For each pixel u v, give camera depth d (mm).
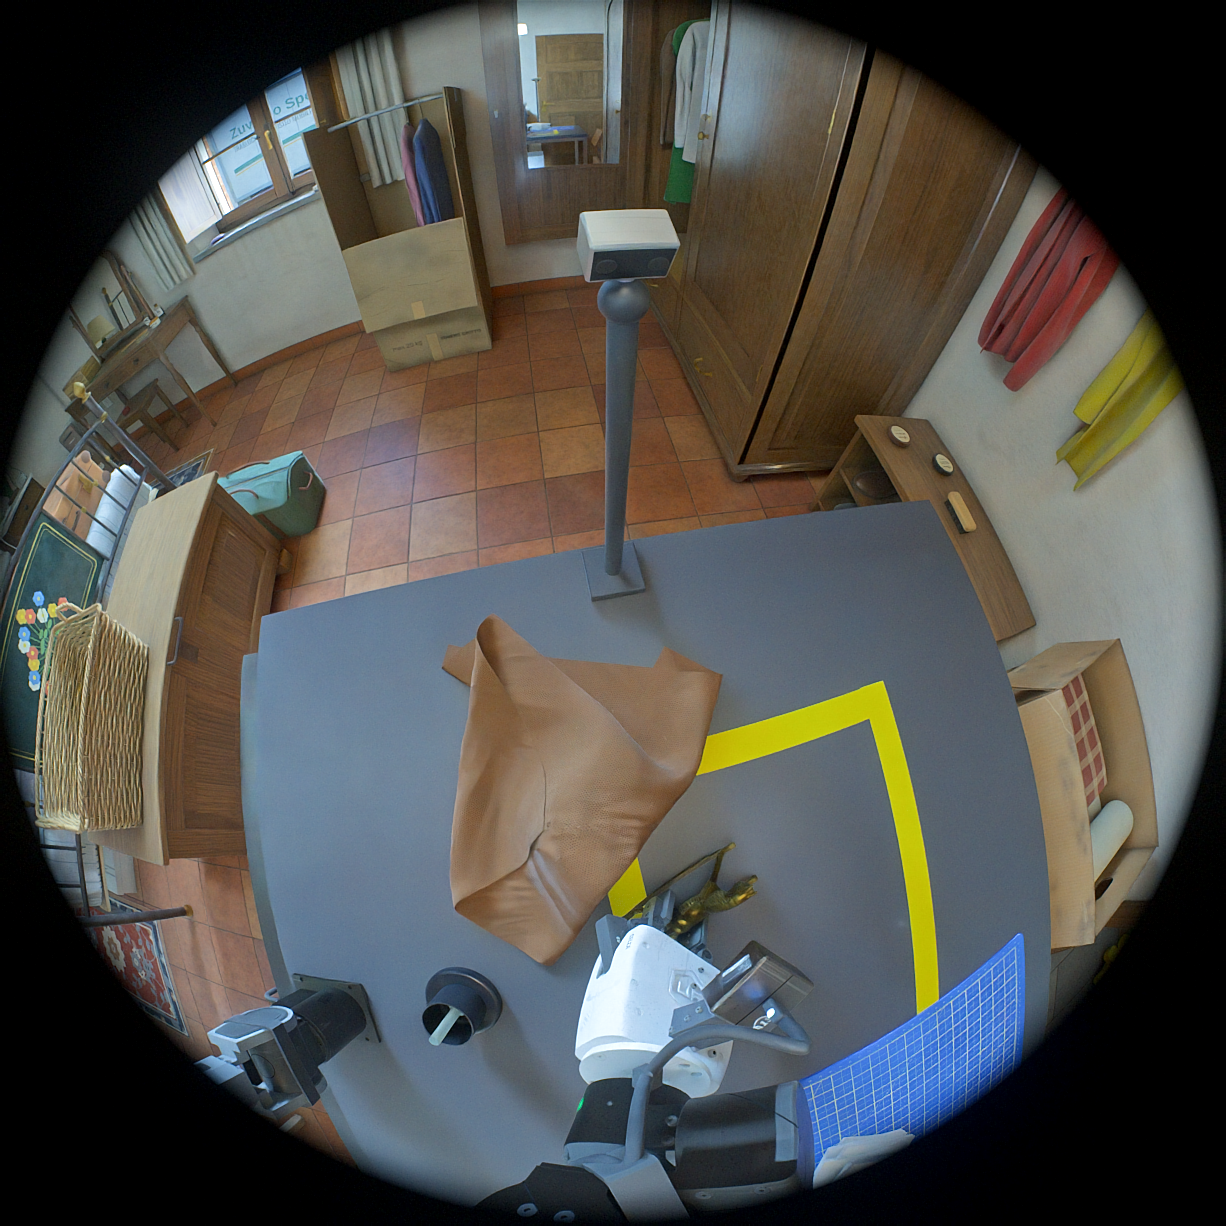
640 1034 152
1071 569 653
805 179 555
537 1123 223
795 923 327
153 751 586
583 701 403
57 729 436
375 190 1226
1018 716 401
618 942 234
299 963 285
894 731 403
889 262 658
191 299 1247
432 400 1669
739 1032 117
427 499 1447
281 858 335
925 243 588
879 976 290
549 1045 274
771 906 336
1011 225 459
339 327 1887
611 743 363
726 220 934
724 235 981
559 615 456
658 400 1655
